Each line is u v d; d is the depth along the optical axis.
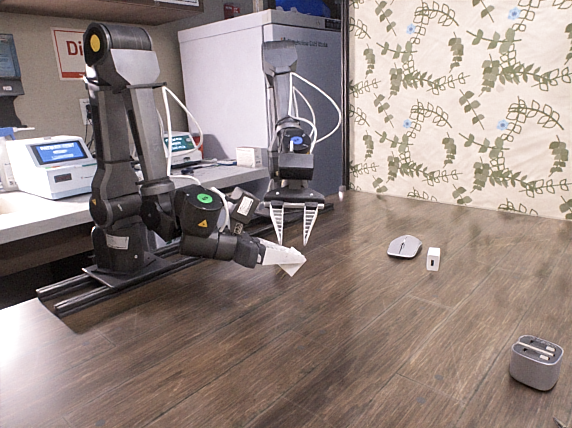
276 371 0.516
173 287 0.760
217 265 0.848
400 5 1.160
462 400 0.454
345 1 1.250
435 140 1.185
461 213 1.107
